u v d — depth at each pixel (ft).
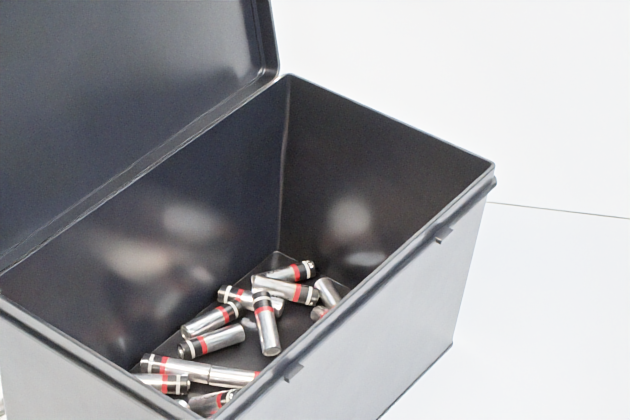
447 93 3.323
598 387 3.046
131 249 2.834
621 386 3.048
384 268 2.533
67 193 2.700
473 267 3.347
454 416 2.983
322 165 3.099
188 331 3.107
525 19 3.137
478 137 3.398
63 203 2.699
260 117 3.001
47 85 2.576
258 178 3.130
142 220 2.813
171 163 2.797
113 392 2.390
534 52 3.194
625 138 3.315
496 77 3.263
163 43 2.789
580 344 3.147
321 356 2.504
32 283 2.604
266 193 3.197
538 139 3.367
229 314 3.153
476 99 3.319
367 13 3.208
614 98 3.241
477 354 3.124
